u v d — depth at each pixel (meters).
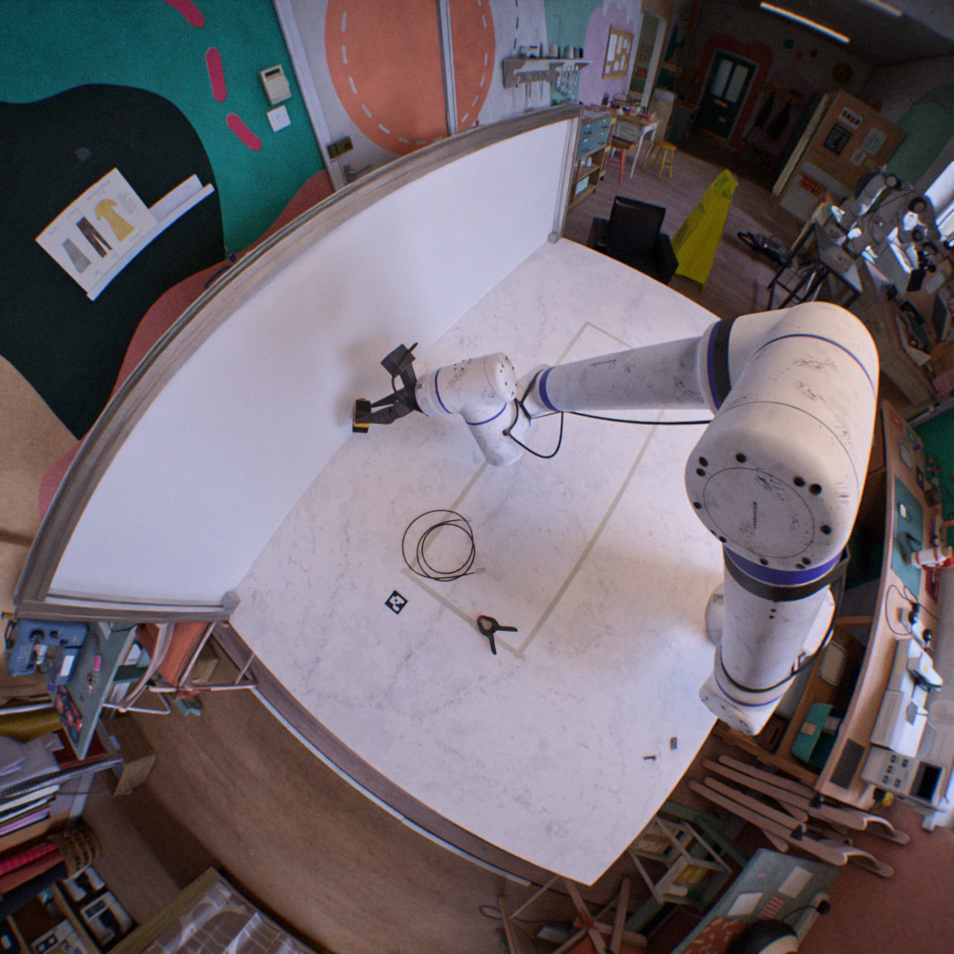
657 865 0.878
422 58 0.865
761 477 0.159
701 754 1.093
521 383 0.703
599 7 1.061
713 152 3.717
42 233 0.309
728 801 0.770
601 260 1.138
